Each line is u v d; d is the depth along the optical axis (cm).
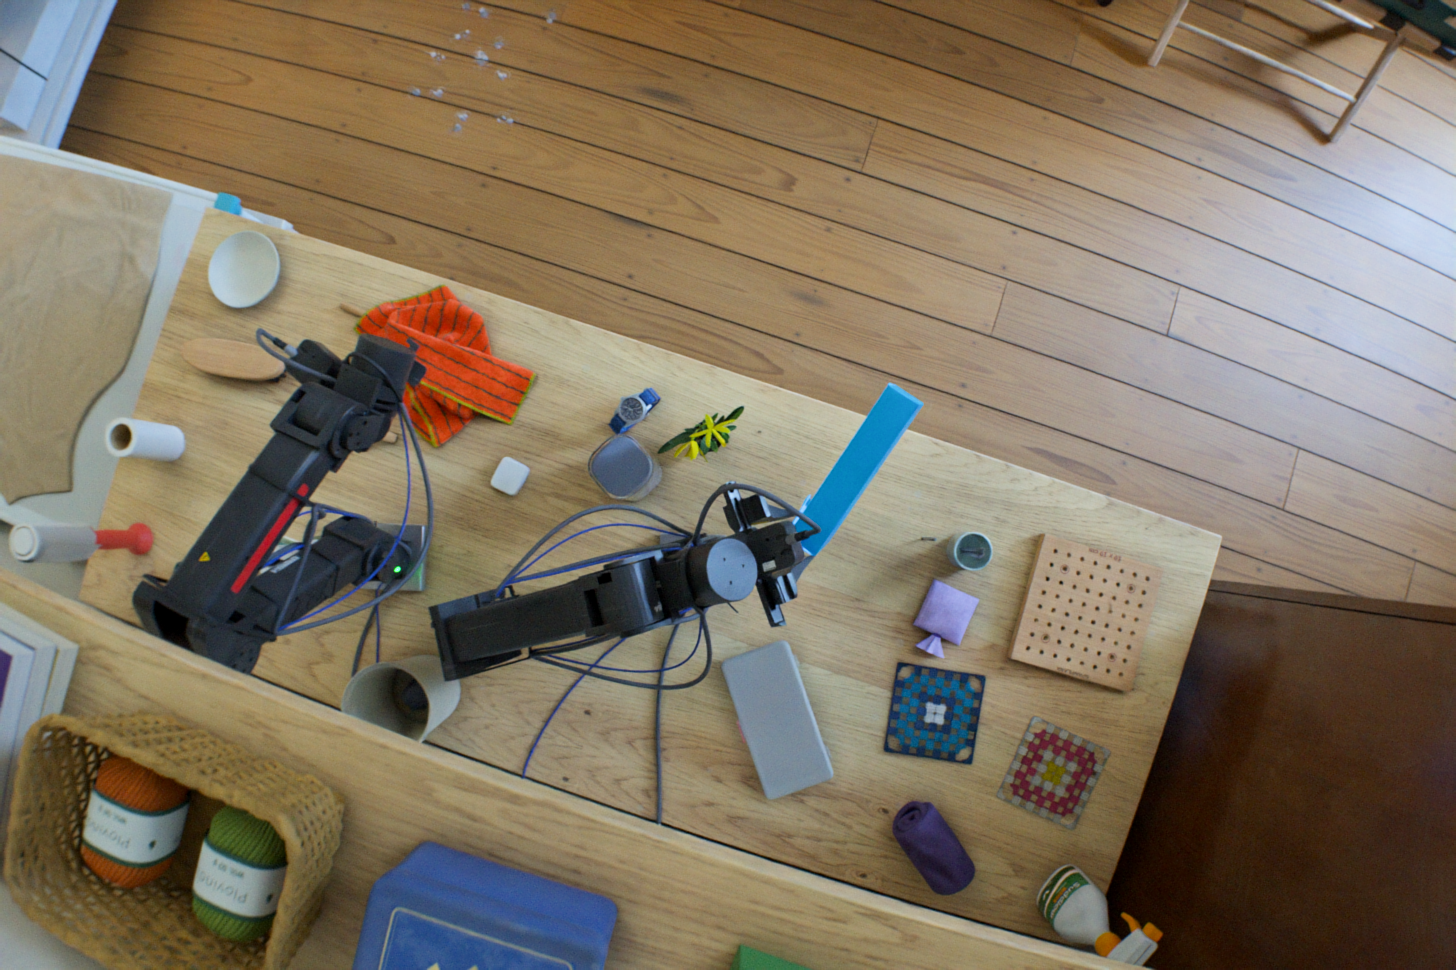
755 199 189.2
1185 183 189.9
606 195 189.1
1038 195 189.6
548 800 55.9
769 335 188.5
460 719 109.4
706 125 189.8
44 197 127.2
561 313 188.0
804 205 189.2
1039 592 108.8
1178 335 188.5
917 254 188.9
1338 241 189.6
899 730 109.6
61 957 47.4
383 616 109.8
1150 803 118.0
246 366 107.0
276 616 79.9
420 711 109.0
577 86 190.4
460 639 84.5
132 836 49.2
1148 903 109.2
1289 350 188.5
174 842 52.5
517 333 111.3
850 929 55.6
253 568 72.4
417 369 96.7
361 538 95.9
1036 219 189.3
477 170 189.2
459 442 110.7
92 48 171.5
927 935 55.6
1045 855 109.1
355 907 55.4
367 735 55.9
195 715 55.9
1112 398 187.9
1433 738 71.8
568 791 113.2
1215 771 105.4
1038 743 109.6
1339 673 88.4
